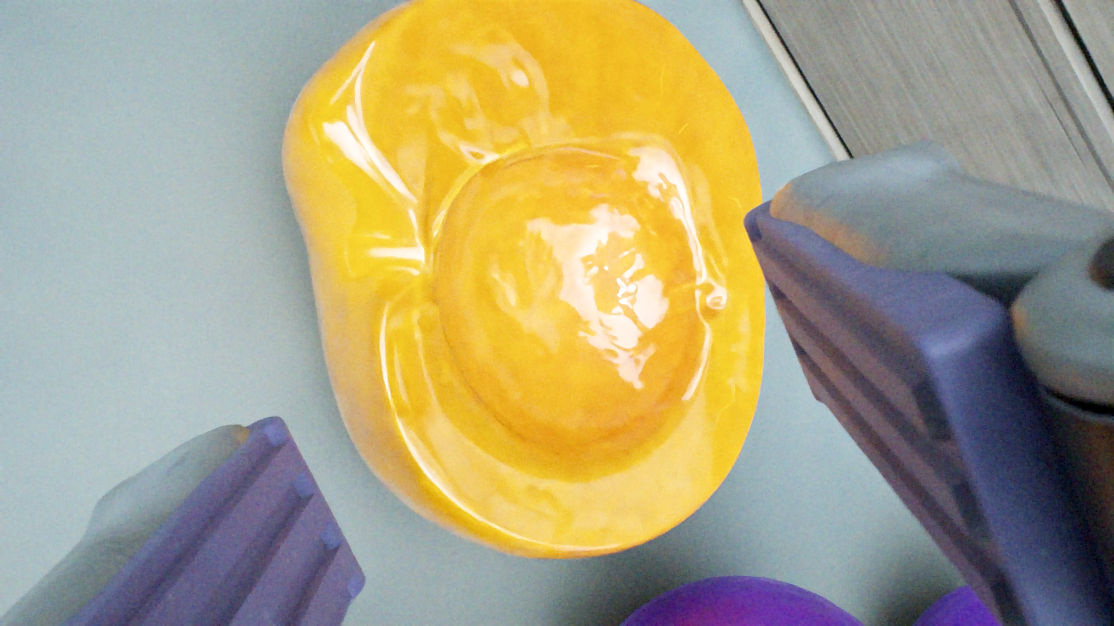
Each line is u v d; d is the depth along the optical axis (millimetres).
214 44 119
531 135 109
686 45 122
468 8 106
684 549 147
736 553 152
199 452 70
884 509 169
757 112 165
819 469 163
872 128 487
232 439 73
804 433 162
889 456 54
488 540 103
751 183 125
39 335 106
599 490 108
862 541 166
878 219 53
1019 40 415
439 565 126
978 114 447
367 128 99
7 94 107
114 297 110
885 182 60
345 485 121
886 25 449
